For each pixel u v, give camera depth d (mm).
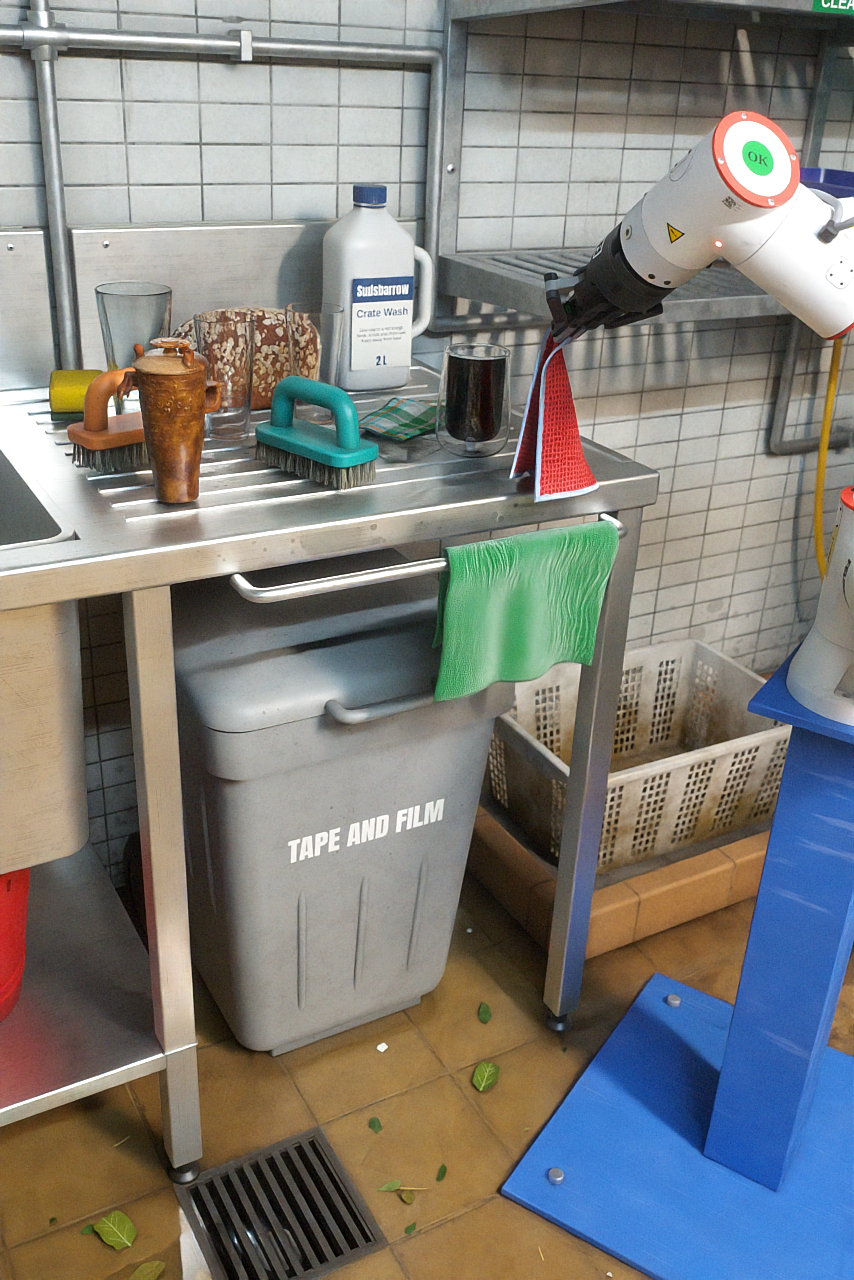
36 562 1056
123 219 1564
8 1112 1296
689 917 1974
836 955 1326
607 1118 1588
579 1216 1450
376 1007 1714
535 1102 1624
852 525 1150
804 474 2417
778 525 2441
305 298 1711
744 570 2445
